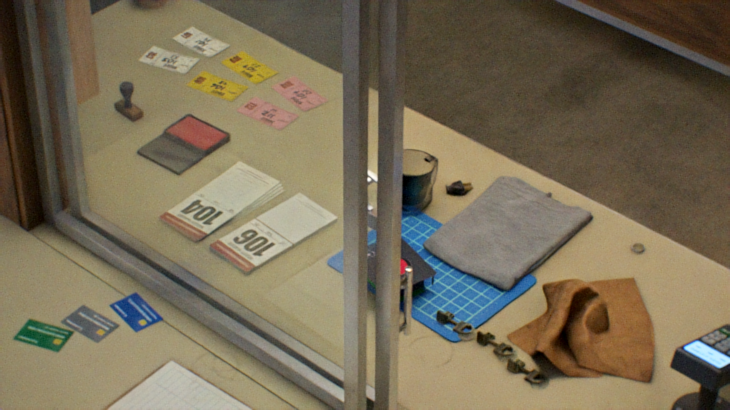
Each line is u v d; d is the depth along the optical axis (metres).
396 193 2.336
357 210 2.352
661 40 1.823
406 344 2.755
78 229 2.938
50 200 2.951
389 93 2.234
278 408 2.638
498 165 3.142
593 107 4.904
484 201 3.037
